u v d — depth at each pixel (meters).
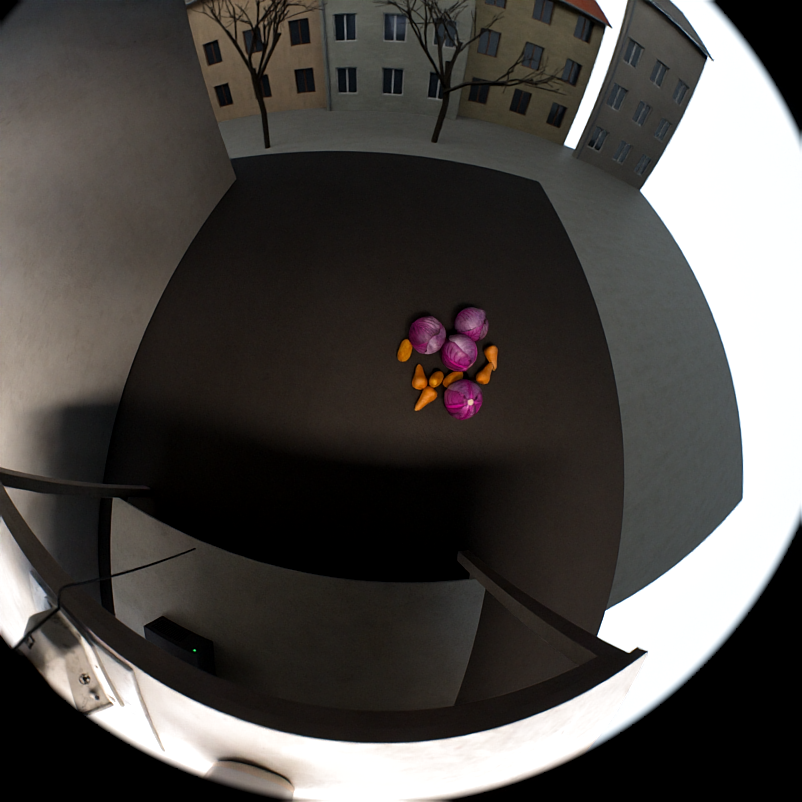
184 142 1.267
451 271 1.489
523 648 0.486
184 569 0.568
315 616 0.533
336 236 1.624
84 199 0.697
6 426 0.334
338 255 1.545
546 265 1.537
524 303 1.388
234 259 1.555
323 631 0.500
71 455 0.680
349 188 1.885
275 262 1.530
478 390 1.003
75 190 0.626
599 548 0.703
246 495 0.939
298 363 1.232
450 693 0.302
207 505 0.899
